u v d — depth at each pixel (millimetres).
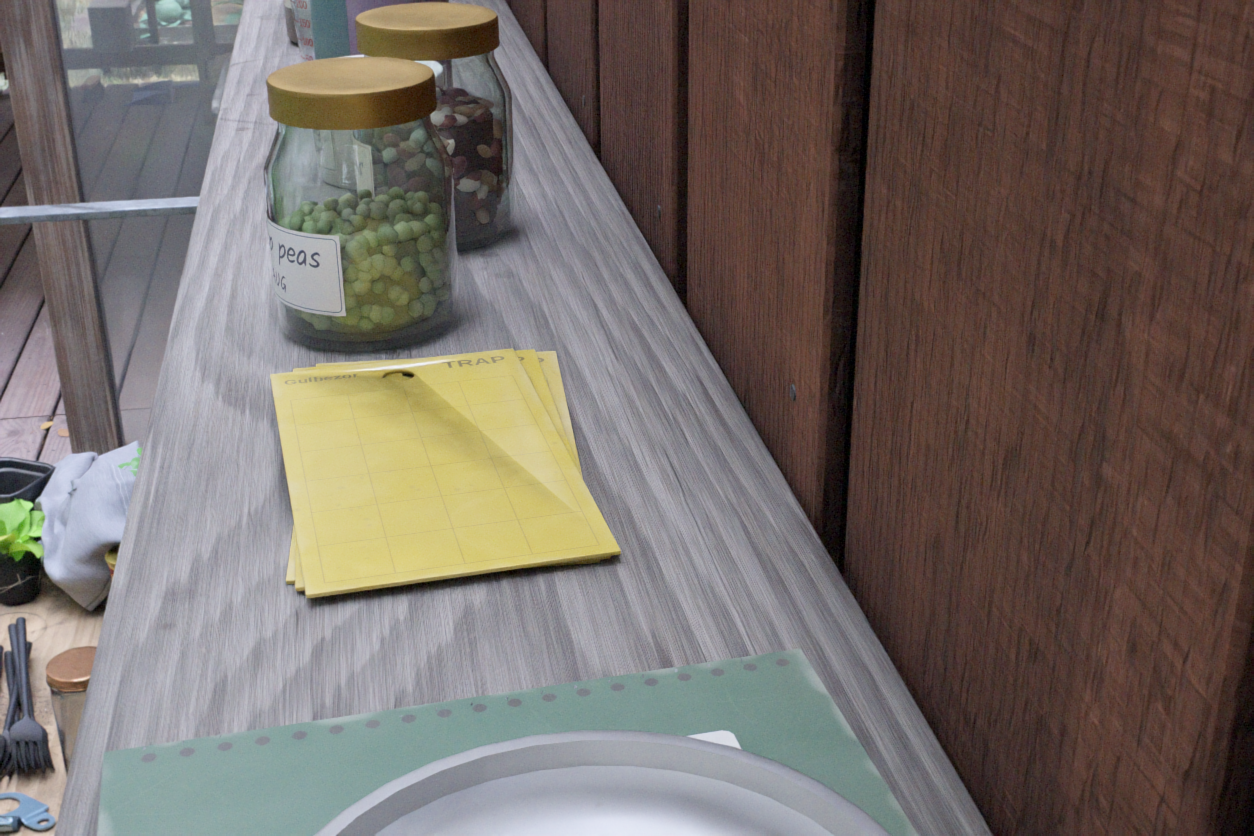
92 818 362
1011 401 335
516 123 926
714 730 374
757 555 469
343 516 482
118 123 6507
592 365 599
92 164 5958
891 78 392
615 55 791
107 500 1534
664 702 385
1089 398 298
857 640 427
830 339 468
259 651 424
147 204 857
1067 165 299
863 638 428
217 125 927
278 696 405
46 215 844
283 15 1227
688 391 577
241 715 398
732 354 589
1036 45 308
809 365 486
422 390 567
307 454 521
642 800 214
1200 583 263
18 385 4090
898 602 420
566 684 392
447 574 451
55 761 1360
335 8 873
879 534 432
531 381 578
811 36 455
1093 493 300
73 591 1557
